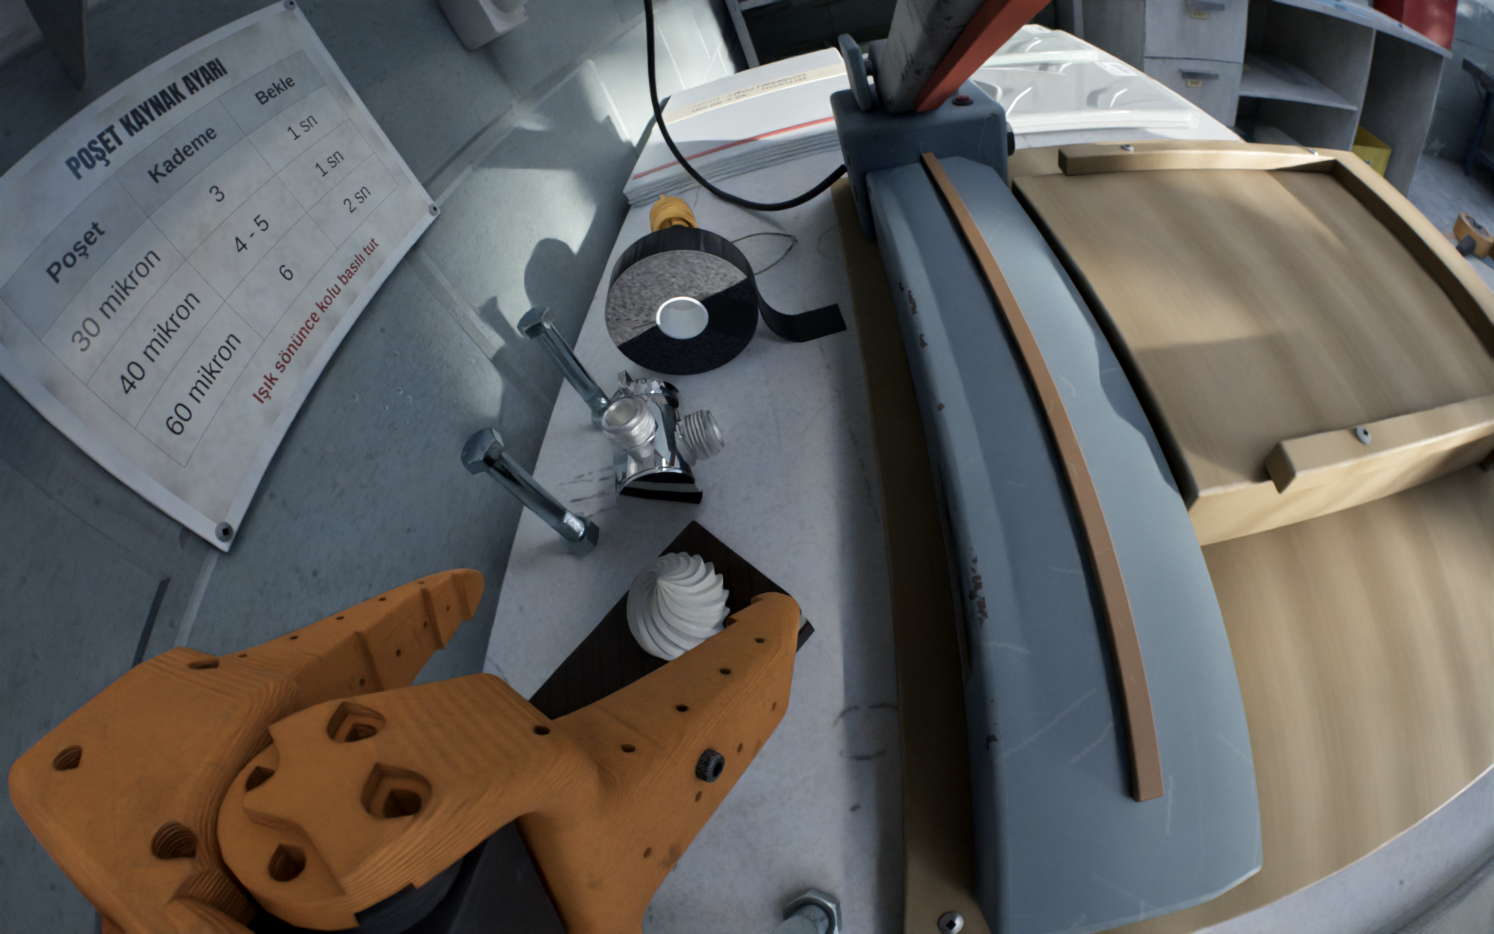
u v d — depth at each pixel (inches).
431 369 9.98
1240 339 5.31
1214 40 33.67
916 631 6.71
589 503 10.88
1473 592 2.73
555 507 9.12
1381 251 4.74
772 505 9.37
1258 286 5.60
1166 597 4.07
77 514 3.11
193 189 4.48
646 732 2.12
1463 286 3.13
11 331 1.97
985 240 7.75
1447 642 2.81
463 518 10.42
